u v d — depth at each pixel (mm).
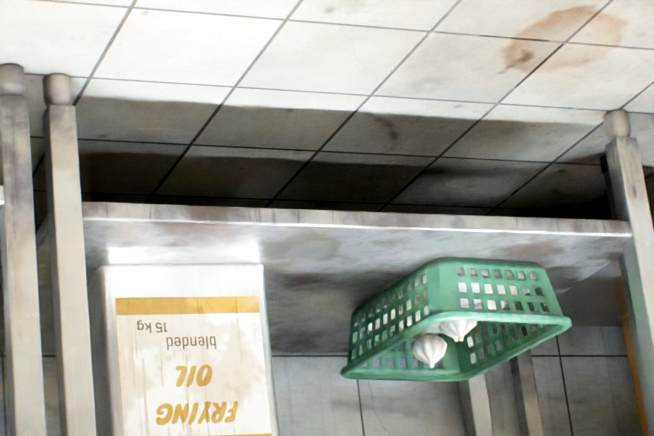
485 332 2866
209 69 2253
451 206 2857
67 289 2109
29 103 2290
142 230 2218
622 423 3067
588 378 3074
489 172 2726
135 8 2068
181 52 2196
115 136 2426
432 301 2430
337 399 2873
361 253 2404
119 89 2280
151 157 2514
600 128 2601
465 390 2933
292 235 2301
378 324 2656
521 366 2943
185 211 2212
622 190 2494
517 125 2553
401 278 2534
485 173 2728
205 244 2296
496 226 2384
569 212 2952
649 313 2423
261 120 2430
